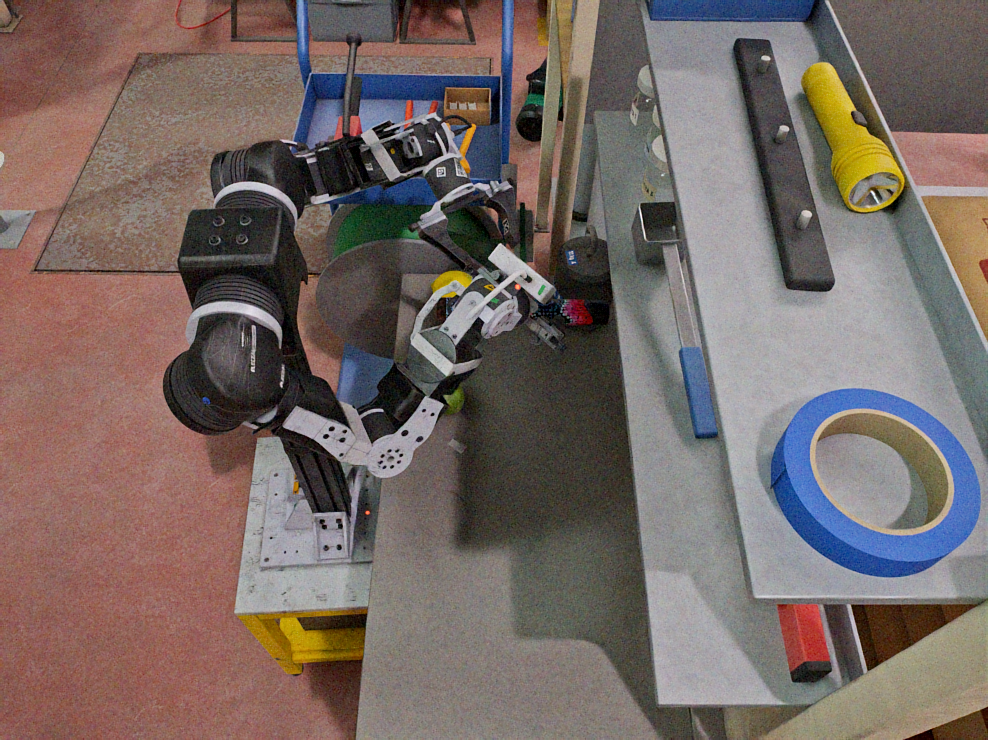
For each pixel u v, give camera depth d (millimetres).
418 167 1143
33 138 2839
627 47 1448
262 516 1472
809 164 632
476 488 1211
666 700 648
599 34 1426
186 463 2060
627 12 1390
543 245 2559
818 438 470
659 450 790
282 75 3085
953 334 519
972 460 471
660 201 925
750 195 608
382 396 944
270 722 1689
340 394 2095
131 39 3228
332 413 874
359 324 1877
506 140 1797
